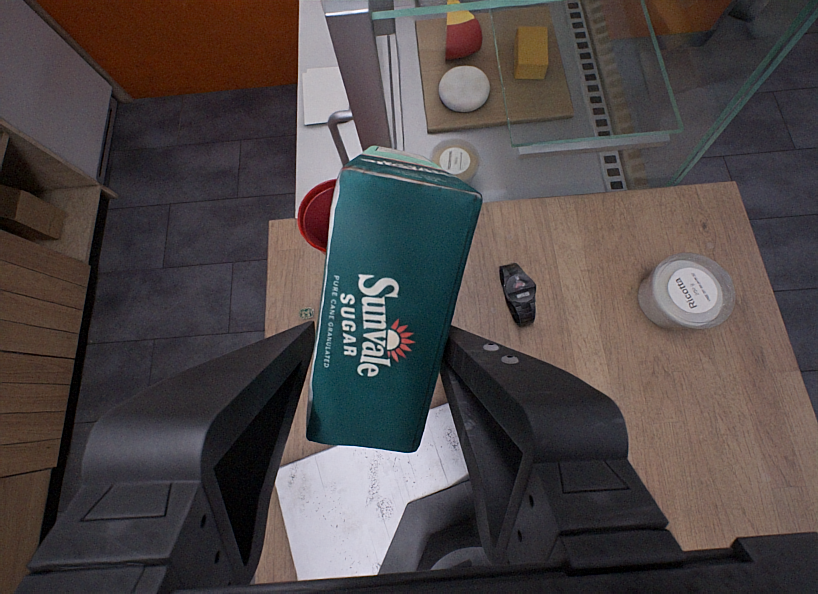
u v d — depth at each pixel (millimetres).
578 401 76
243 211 1650
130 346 1511
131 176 1726
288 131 1750
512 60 860
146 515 60
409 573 59
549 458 72
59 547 56
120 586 53
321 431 124
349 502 476
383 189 97
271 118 1775
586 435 72
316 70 814
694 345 520
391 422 124
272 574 470
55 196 1589
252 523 92
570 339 530
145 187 1706
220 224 1638
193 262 1596
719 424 492
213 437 69
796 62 1719
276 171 1696
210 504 69
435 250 103
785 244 1495
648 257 556
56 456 1312
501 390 84
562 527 62
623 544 61
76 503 61
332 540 466
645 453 487
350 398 119
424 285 106
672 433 491
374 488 479
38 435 1257
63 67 1489
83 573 54
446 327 113
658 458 484
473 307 549
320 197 464
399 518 469
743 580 58
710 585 57
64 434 1406
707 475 477
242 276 1568
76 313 1429
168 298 1558
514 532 81
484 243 574
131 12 1450
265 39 1594
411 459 486
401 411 123
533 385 84
